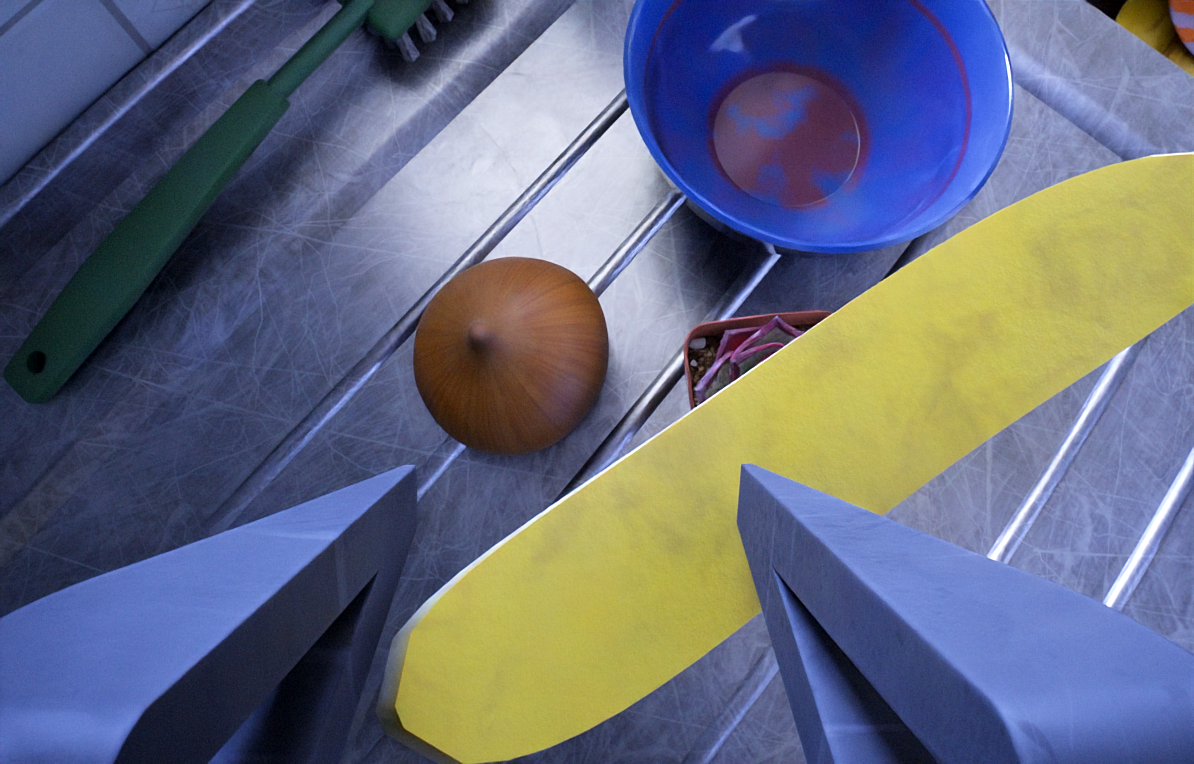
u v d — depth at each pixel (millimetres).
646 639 131
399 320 366
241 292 363
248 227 371
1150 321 145
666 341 370
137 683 67
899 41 390
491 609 123
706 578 138
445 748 111
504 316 313
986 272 153
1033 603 86
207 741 73
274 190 377
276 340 362
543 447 325
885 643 87
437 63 402
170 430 347
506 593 125
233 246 368
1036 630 80
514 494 346
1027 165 408
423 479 344
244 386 355
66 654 70
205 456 345
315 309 367
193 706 70
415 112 393
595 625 129
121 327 354
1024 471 360
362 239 378
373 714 316
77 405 342
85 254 363
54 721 62
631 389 363
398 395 357
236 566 92
